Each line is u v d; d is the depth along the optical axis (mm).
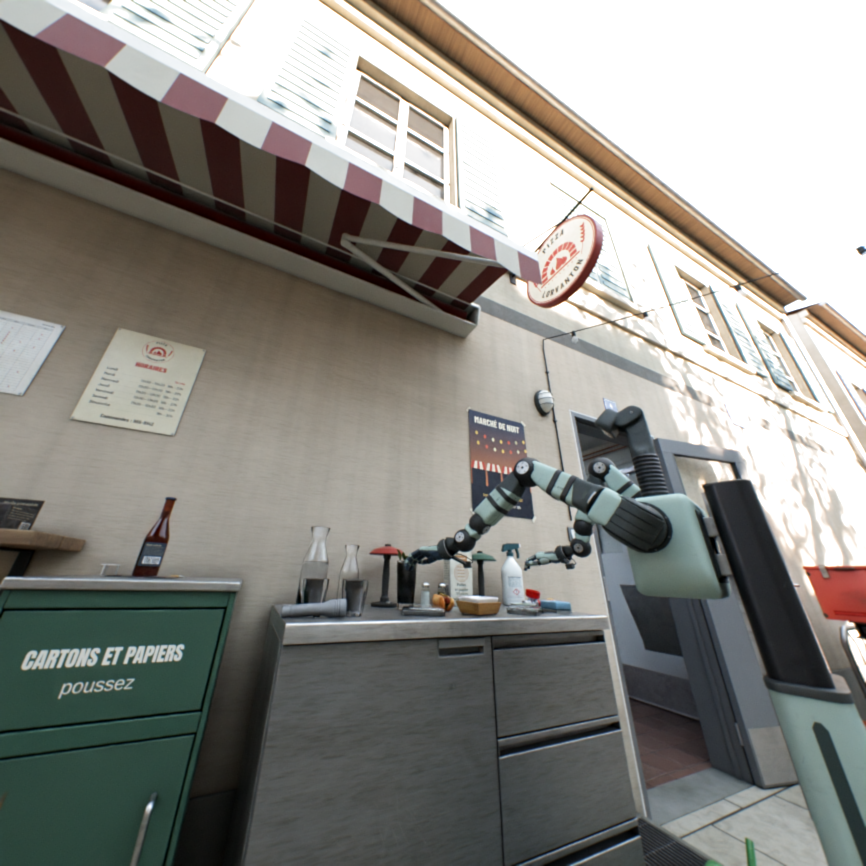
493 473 1829
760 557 679
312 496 1362
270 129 1059
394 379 1772
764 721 1930
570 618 1099
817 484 3998
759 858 1331
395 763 763
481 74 3601
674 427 2947
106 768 625
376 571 1363
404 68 3246
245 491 1261
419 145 3064
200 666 734
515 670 971
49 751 604
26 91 1153
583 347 2768
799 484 3744
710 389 3632
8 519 837
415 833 732
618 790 974
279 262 1665
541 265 2317
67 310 1224
